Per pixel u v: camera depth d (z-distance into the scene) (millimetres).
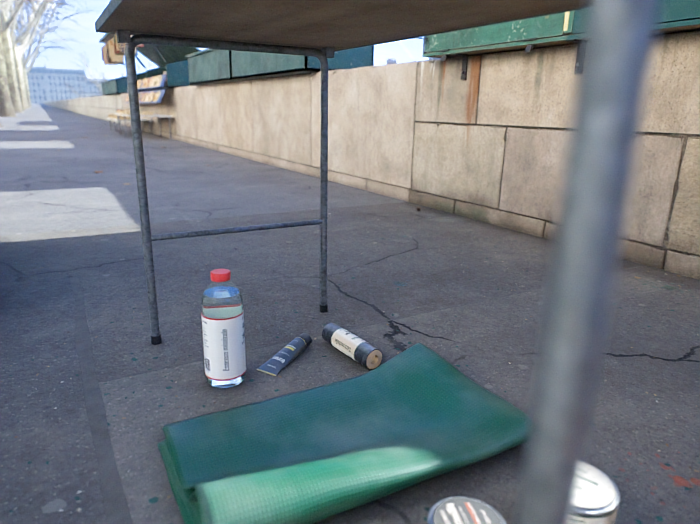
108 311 1542
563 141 2410
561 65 2370
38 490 825
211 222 2752
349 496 749
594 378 194
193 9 866
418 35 1112
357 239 2457
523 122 2596
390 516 787
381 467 791
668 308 1659
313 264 2049
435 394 1039
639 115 169
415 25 982
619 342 1404
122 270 1926
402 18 910
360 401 1055
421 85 3247
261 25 1020
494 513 664
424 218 2967
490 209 2850
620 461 922
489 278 1921
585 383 192
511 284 1860
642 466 910
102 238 2378
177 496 810
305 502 720
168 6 844
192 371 1204
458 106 2984
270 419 986
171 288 1747
